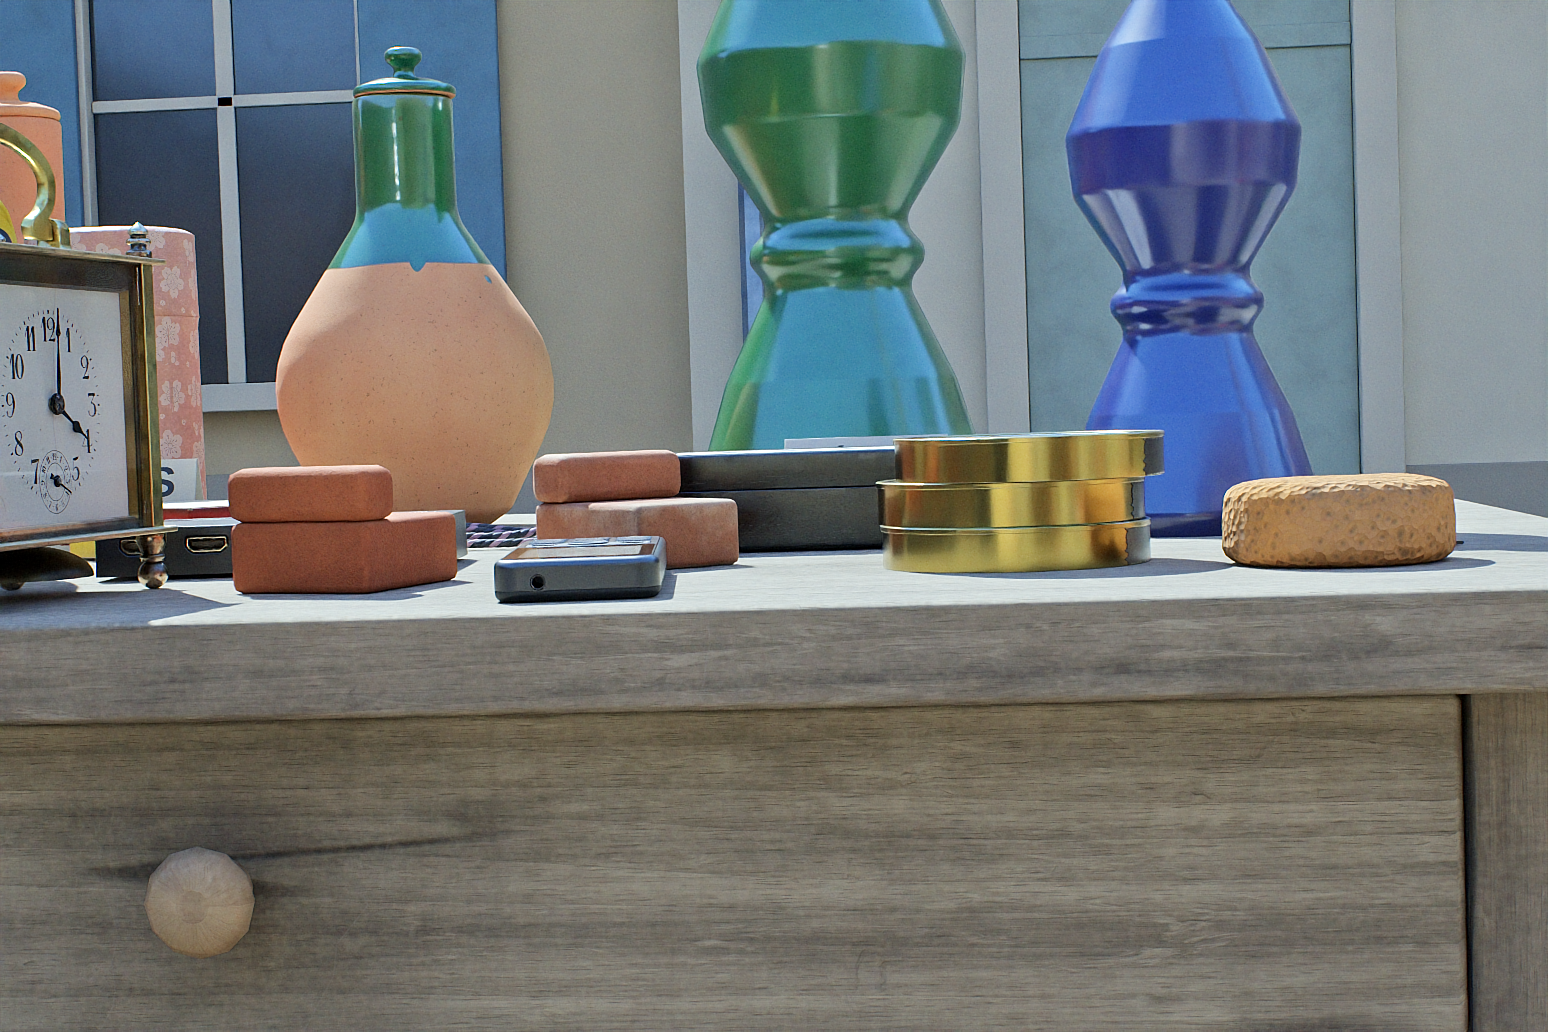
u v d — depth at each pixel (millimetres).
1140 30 994
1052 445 799
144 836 758
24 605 804
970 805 734
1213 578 749
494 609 721
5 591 880
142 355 860
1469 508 1128
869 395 1215
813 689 701
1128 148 980
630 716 743
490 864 748
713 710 707
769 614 701
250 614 733
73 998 762
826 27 1202
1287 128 987
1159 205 982
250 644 715
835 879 739
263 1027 757
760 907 742
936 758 735
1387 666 686
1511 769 719
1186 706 727
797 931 741
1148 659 692
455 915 750
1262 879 728
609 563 741
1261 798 726
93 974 761
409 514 847
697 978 744
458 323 1222
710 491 963
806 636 701
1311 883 726
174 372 1201
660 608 706
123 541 917
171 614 744
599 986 747
